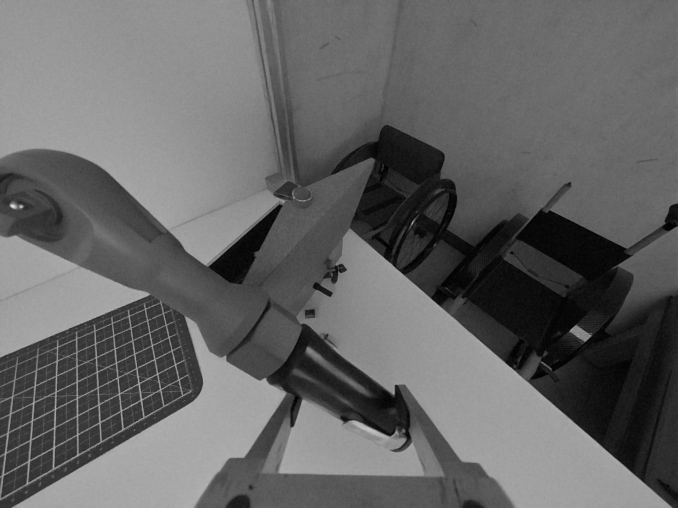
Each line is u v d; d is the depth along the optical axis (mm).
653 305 1038
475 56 1058
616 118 854
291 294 334
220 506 66
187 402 354
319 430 342
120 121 395
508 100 1050
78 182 94
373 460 324
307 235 246
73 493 296
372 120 1537
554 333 841
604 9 762
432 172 1155
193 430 337
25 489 295
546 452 334
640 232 955
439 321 445
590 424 1074
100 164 413
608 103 851
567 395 1141
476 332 1313
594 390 1158
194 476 309
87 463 313
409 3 1139
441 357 407
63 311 435
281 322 129
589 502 306
